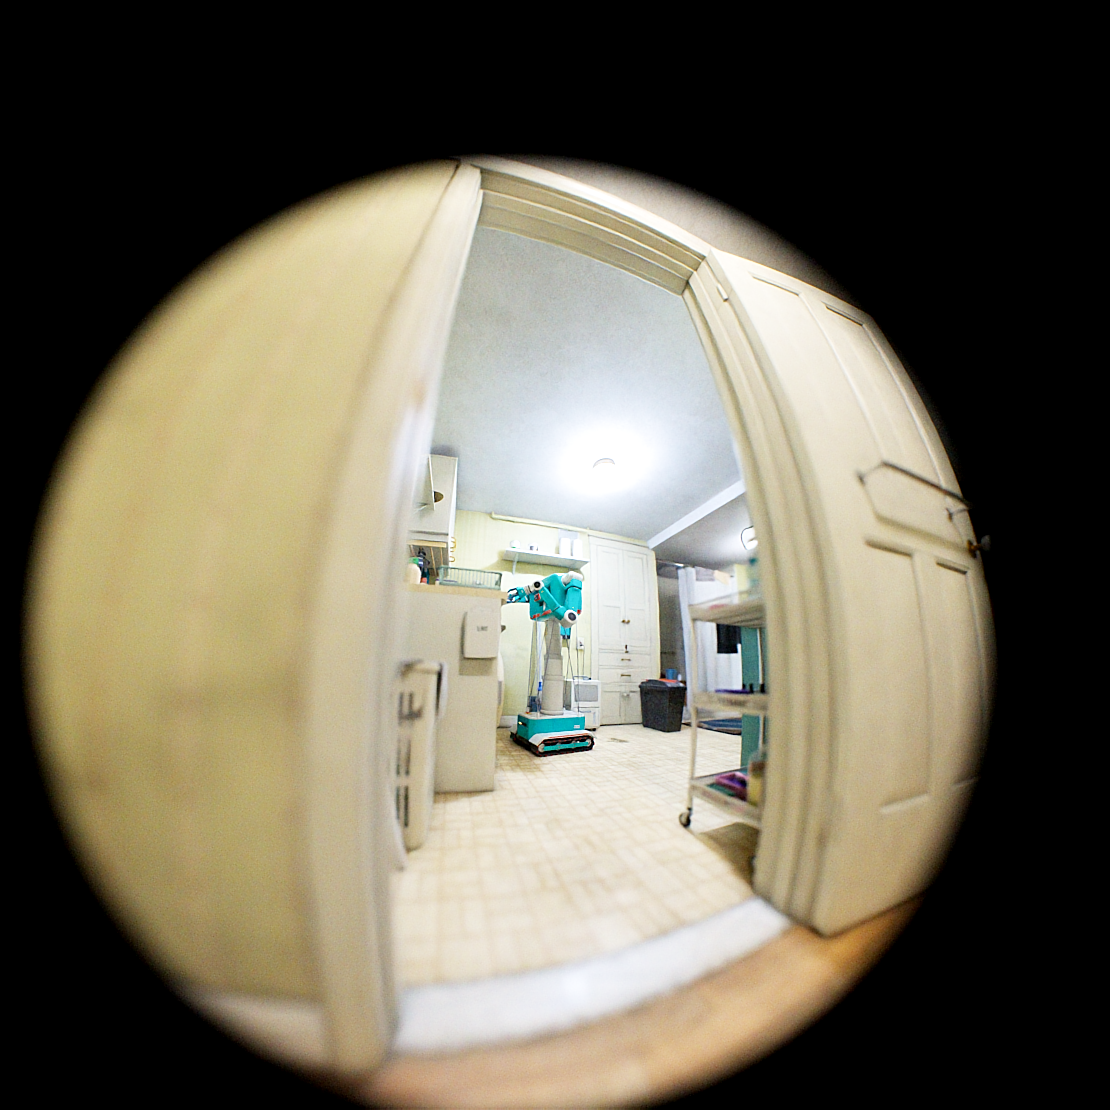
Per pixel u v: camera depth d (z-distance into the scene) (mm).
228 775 223
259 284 274
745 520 2396
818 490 430
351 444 268
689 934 407
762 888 468
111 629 205
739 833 737
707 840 724
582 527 2906
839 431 454
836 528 414
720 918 432
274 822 228
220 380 253
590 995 312
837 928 322
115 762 192
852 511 420
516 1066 218
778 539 520
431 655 1147
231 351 259
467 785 1119
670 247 572
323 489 273
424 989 317
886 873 333
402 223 346
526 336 1057
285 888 221
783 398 469
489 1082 198
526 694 2599
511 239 671
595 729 2450
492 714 1174
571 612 1624
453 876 603
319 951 205
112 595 208
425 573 2125
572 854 708
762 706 614
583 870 637
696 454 1695
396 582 316
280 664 247
